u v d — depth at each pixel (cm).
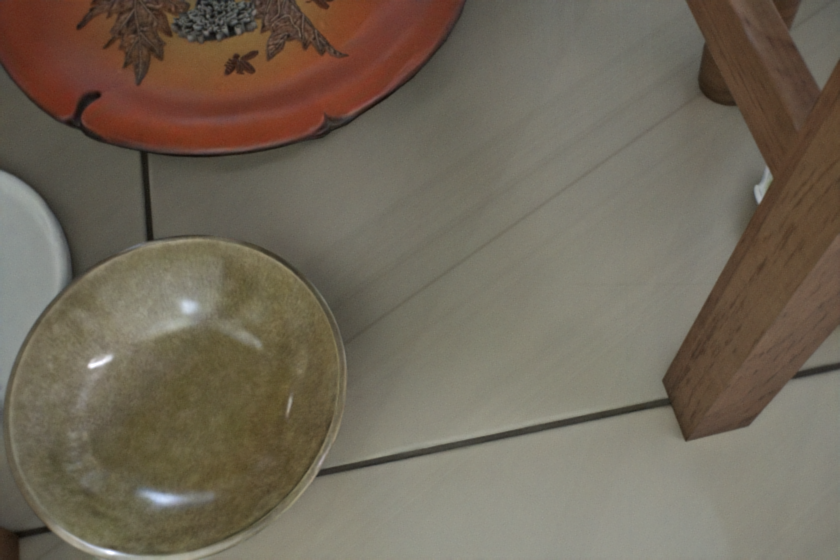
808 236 29.2
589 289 49.5
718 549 43.1
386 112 55.4
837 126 26.2
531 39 57.7
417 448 45.9
